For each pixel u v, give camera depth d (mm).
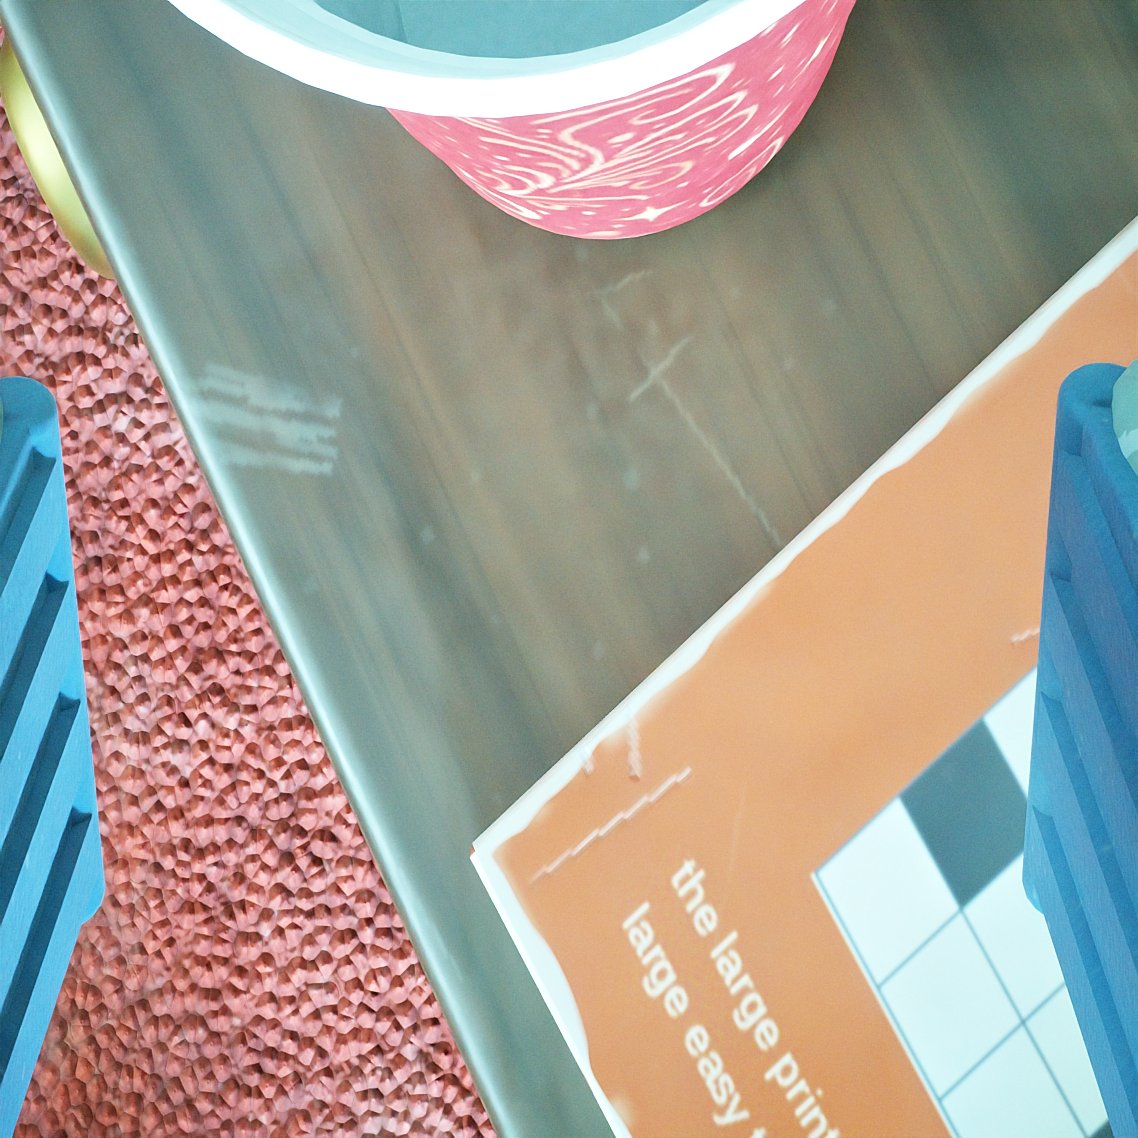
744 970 265
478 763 278
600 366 280
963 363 276
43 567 123
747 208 280
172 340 285
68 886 129
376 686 280
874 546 267
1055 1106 261
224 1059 914
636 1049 265
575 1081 275
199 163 286
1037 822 131
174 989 918
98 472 934
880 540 267
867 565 267
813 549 267
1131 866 115
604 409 280
